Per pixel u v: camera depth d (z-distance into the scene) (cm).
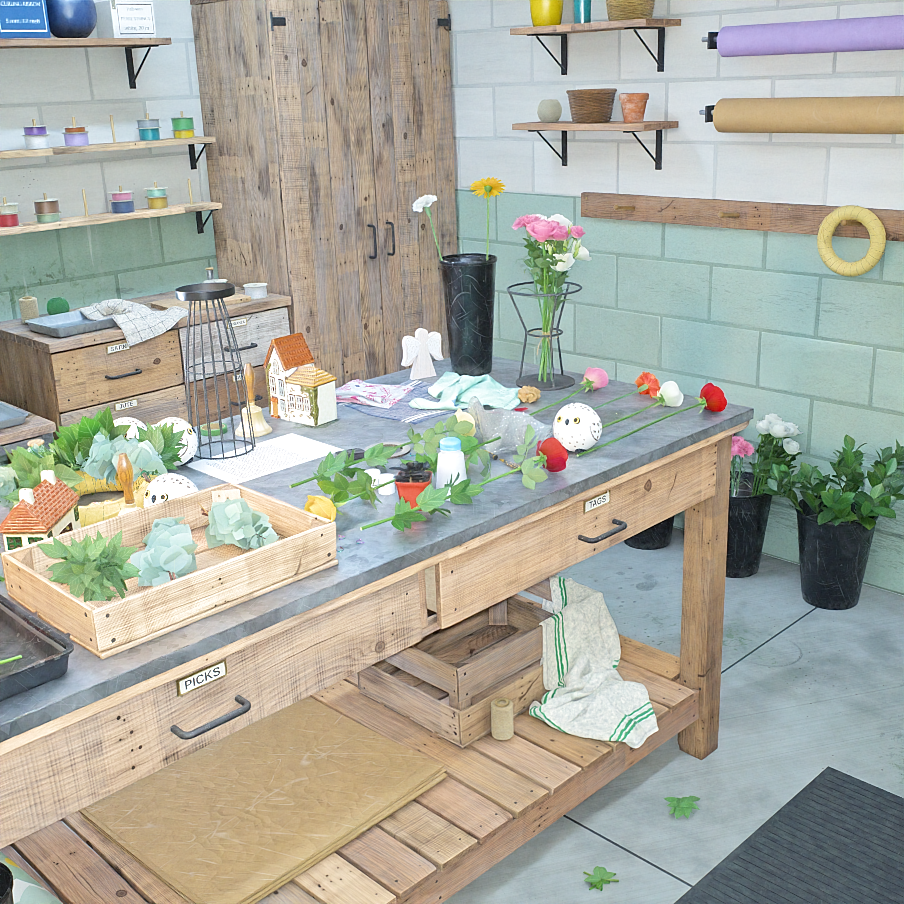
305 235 405.9
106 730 152.1
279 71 384.1
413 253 444.9
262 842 217.0
